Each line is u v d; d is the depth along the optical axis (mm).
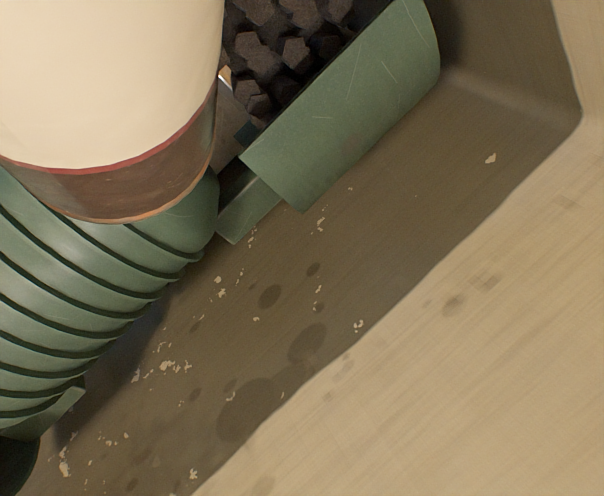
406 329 305
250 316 391
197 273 461
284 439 317
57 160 80
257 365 362
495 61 333
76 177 89
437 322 296
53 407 331
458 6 316
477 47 338
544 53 283
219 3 71
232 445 338
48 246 216
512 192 311
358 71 200
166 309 461
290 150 207
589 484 216
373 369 305
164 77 68
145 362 440
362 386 303
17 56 51
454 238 318
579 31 246
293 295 376
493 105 355
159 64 64
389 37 198
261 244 428
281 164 210
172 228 234
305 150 212
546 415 239
